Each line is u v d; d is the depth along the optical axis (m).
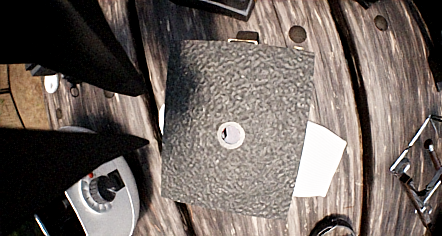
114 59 0.074
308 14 0.199
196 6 0.211
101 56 0.071
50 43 0.059
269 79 0.127
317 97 0.214
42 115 1.284
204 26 0.229
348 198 0.222
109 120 0.280
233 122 0.135
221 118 0.137
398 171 0.199
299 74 0.122
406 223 0.201
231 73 0.131
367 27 0.184
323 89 0.211
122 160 0.240
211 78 0.135
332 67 0.204
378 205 0.212
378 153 0.204
